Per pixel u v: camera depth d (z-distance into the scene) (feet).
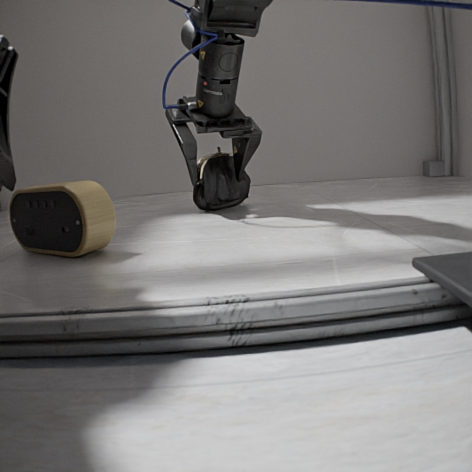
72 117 2.979
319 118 3.062
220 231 1.557
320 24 2.895
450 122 2.999
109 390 0.545
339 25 2.900
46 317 0.640
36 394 0.534
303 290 0.686
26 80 2.890
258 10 1.548
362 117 3.070
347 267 1.010
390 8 2.875
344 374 0.545
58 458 0.405
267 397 0.510
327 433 0.429
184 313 0.633
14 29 2.788
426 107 3.065
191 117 1.868
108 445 0.430
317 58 2.956
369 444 0.402
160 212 2.165
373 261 1.039
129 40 2.868
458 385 0.480
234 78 1.778
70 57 2.872
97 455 0.412
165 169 3.104
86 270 1.162
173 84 2.962
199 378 0.568
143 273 1.093
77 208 1.243
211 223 1.733
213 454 0.412
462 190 2.230
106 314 0.642
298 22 2.887
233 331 0.647
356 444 0.405
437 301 0.658
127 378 0.576
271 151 3.106
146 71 2.929
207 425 0.462
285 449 0.411
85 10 2.793
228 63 1.686
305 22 2.889
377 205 1.884
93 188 1.303
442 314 0.651
